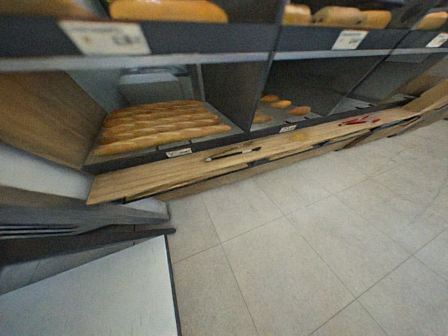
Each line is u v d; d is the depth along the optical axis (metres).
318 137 0.581
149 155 0.426
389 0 0.234
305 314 0.602
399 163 1.359
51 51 0.172
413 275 0.701
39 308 0.491
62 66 0.184
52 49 0.170
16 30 0.150
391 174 1.245
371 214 0.954
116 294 0.517
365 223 0.906
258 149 0.503
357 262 0.744
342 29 0.280
